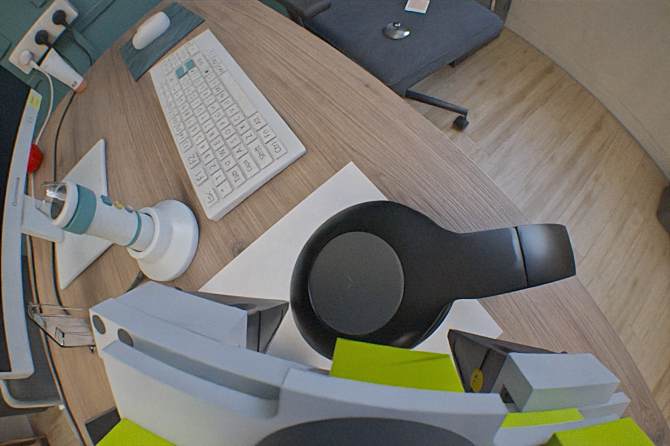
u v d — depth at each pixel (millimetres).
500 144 1046
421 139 304
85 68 577
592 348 206
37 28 365
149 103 418
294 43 386
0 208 222
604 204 888
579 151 969
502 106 1092
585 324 215
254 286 290
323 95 345
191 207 334
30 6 324
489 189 275
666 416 529
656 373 623
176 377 52
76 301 335
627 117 900
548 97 1064
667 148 759
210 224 322
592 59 900
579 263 856
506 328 234
